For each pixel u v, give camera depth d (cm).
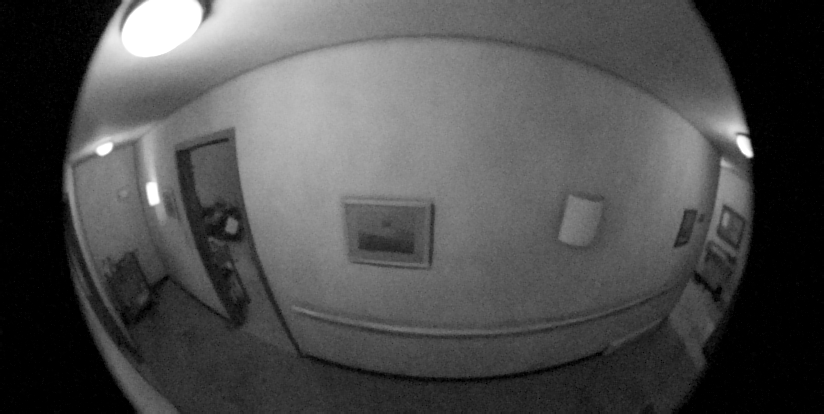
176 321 134.4
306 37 65.9
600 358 120.9
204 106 95.8
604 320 109.8
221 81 87.0
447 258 105.0
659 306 101.0
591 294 103.0
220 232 319.9
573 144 80.2
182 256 155.5
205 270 147.0
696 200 64.3
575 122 76.9
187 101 94.9
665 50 19.5
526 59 72.3
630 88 63.3
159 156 117.8
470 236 100.0
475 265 104.5
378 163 94.8
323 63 83.2
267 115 93.6
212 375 98.3
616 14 23.1
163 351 80.7
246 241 369.8
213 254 158.0
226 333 158.2
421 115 86.4
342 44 79.7
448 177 92.9
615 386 77.8
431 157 91.3
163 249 170.2
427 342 127.9
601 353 124.7
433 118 86.2
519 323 114.9
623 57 43.5
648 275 93.0
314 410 107.3
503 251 100.4
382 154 93.4
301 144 96.3
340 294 122.3
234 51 57.4
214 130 100.1
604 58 53.2
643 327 110.0
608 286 99.8
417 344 129.7
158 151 116.3
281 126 94.6
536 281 103.7
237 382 106.3
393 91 84.6
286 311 138.8
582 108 74.2
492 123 83.6
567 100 74.6
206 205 315.5
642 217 82.6
